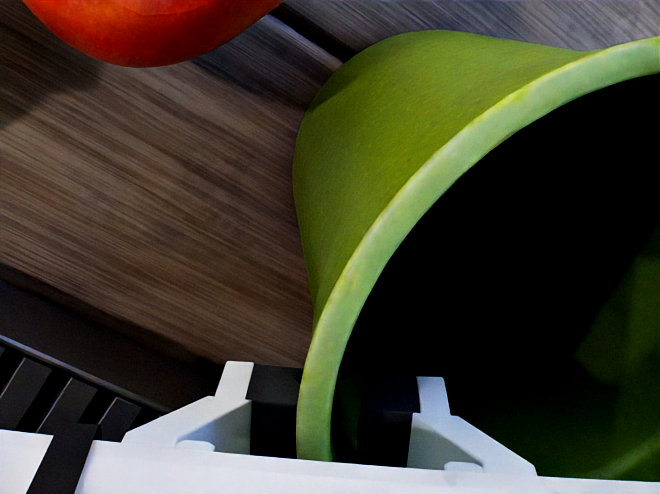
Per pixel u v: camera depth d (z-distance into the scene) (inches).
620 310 8.57
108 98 8.57
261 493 4.23
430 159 4.79
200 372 10.06
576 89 4.80
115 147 8.80
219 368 10.18
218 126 8.97
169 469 4.37
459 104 5.66
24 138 8.53
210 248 9.52
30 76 8.29
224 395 5.91
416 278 10.06
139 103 8.67
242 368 6.33
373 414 5.89
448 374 8.81
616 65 4.80
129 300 9.54
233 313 9.92
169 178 9.08
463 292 9.86
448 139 4.80
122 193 9.02
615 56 4.78
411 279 10.03
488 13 9.17
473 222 10.20
